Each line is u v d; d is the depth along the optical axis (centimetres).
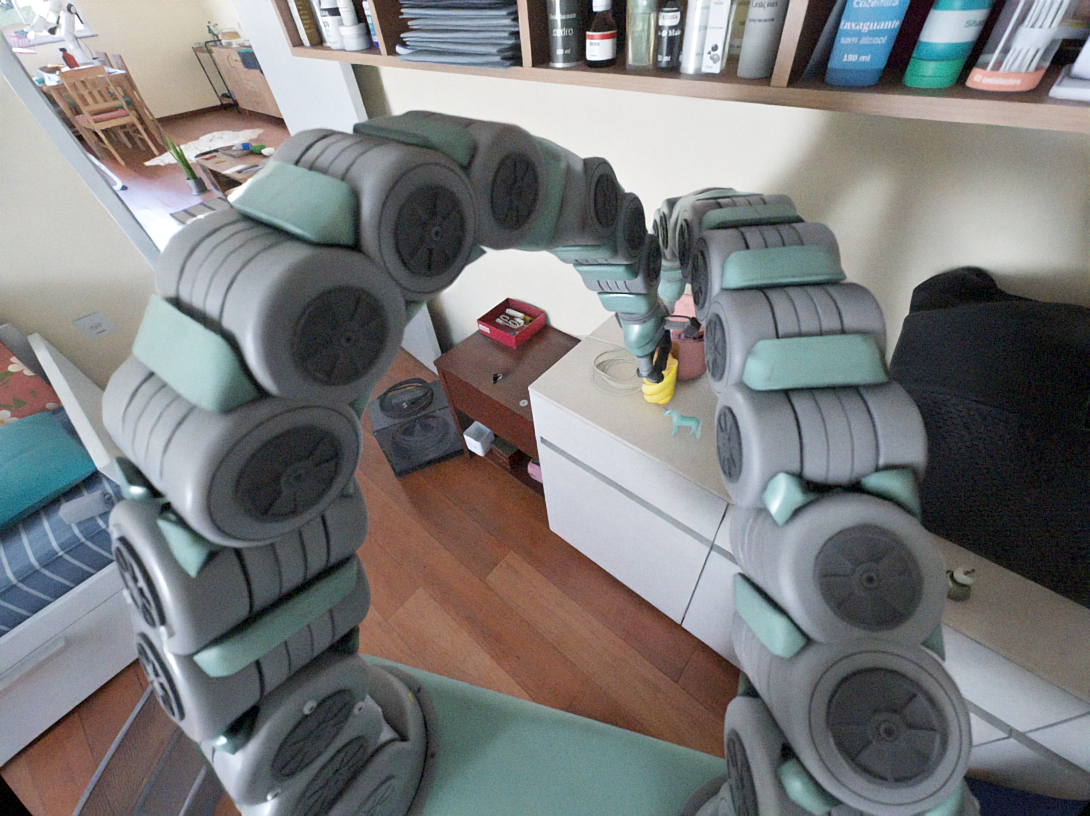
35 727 121.4
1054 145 62.3
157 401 21.4
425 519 166.7
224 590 23.2
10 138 135.2
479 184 26.8
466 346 154.8
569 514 137.3
